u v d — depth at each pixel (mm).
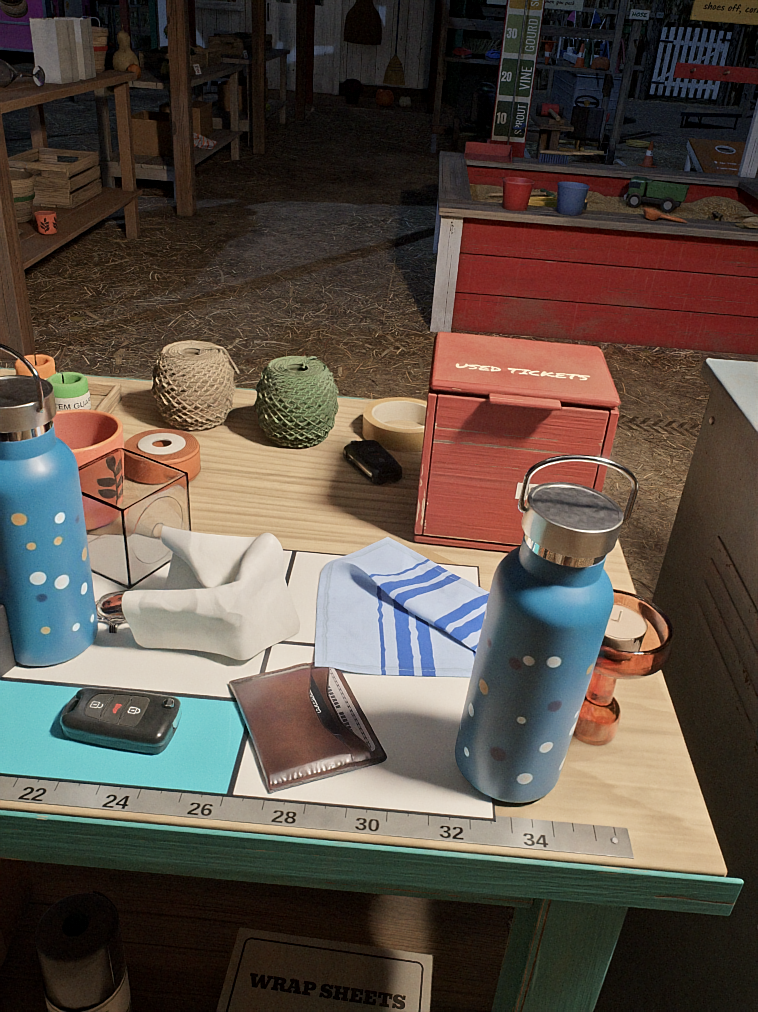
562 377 738
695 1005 754
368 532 805
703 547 832
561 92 12122
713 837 530
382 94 11070
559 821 532
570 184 3485
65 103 9380
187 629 624
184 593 610
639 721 613
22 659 610
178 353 940
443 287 3618
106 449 742
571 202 3412
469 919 1047
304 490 865
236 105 6847
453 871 514
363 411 981
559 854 513
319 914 1039
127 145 4465
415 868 515
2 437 534
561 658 477
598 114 7614
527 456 738
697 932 764
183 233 4883
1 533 556
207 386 928
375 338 3598
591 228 3511
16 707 582
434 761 566
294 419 910
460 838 516
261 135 7285
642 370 3486
